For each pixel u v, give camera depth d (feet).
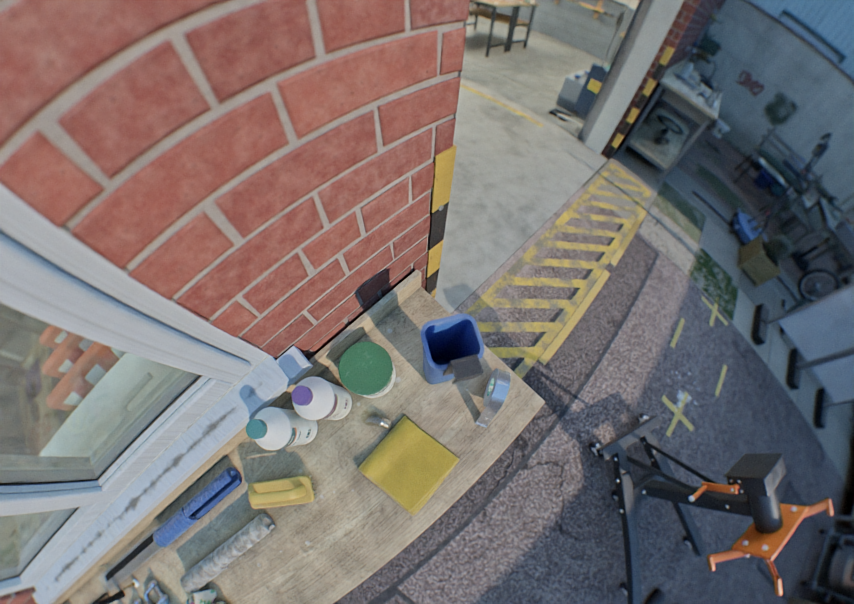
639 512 3.733
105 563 1.306
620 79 5.565
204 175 0.686
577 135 7.866
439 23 0.824
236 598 1.439
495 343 5.132
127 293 0.738
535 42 12.568
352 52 0.735
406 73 0.935
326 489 1.920
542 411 4.616
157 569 1.427
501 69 10.151
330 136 0.937
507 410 2.204
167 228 0.699
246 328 1.356
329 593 1.550
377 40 0.754
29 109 0.222
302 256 1.330
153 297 0.842
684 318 5.370
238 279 1.086
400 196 1.553
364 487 1.941
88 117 0.339
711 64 8.003
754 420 4.231
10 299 0.355
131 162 0.494
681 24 3.433
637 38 4.434
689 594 2.801
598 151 7.690
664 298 5.581
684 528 3.235
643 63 4.797
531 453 4.319
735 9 5.233
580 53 12.479
